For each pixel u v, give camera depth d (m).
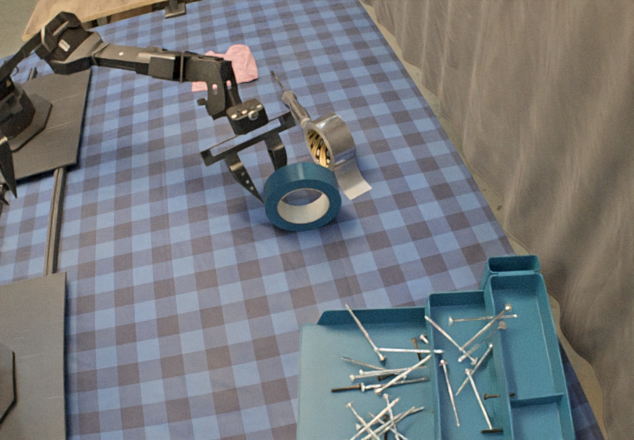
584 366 1.397
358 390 0.689
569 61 0.576
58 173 0.983
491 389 0.631
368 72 1.154
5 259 0.869
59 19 0.831
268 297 0.799
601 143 0.554
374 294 0.793
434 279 0.803
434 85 1.078
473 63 0.867
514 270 0.702
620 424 0.577
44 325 0.747
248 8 1.386
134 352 0.745
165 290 0.815
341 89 1.118
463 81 0.924
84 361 0.735
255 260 0.845
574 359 1.416
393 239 0.857
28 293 0.787
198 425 0.670
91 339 0.760
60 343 0.726
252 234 0.879
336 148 0.894
